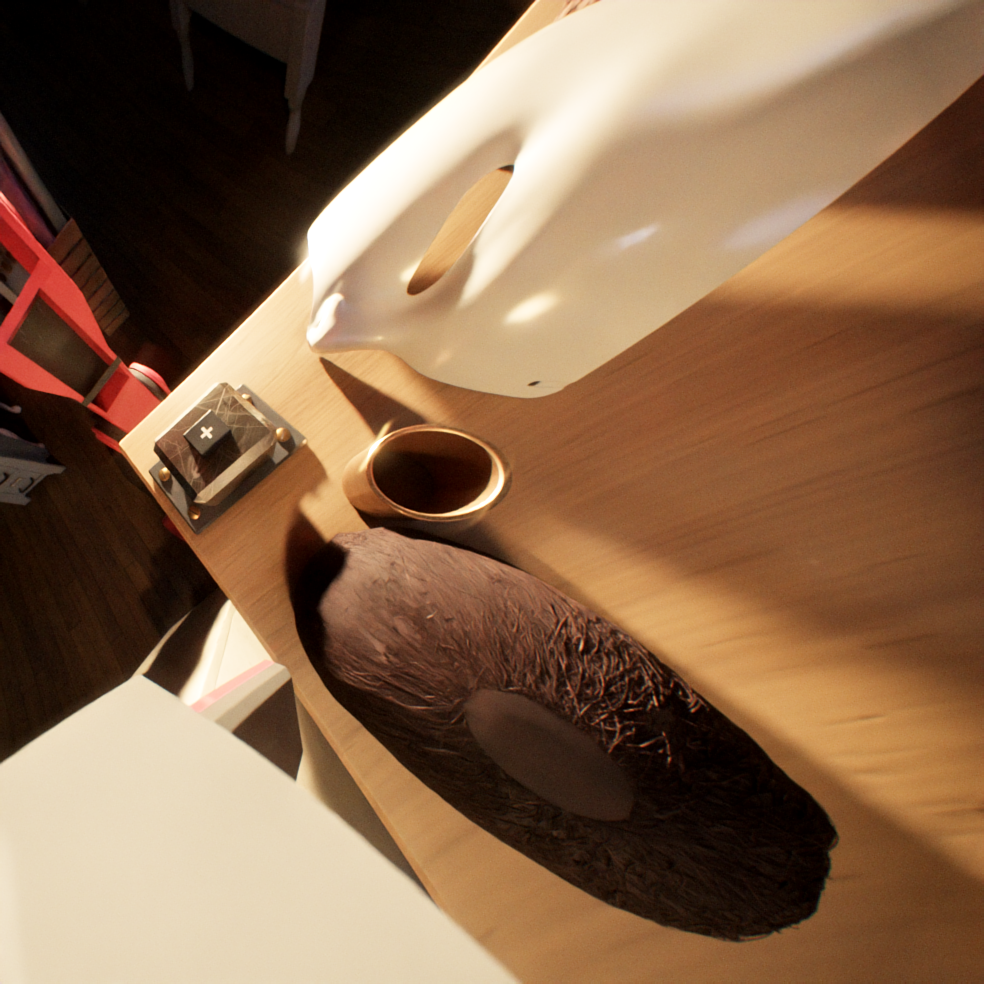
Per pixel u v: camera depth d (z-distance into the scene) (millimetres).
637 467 137
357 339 161
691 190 112
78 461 1346
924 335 132
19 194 955
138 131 1661
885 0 107
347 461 167
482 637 91
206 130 1500
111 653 1079
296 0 1072
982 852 114
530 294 127
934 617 120
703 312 144
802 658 122
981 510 123
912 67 105
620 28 127
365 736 140
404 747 101
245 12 1219
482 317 134
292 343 195
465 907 128
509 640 91
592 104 120
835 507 126
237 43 1517
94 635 1118
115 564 1158
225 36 1549
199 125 1521
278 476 178
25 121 1991
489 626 92
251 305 1221
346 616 110
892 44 105
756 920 84
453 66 1154
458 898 128
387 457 161
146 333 1383
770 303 141
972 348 130
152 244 1489
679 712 87
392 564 110
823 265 141
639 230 115
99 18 1880
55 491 1350
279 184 1300
